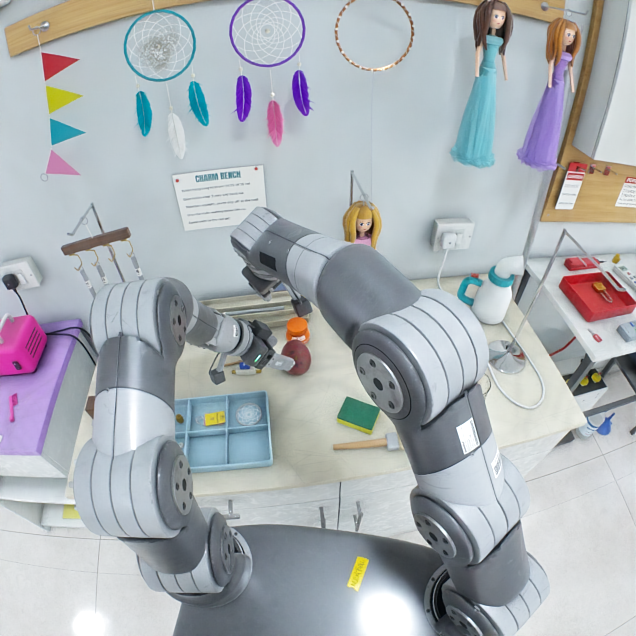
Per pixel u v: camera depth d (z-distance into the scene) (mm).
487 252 1079
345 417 772
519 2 559
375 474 712
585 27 598
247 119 719
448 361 251
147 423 299
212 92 665
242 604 433
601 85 651
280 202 876
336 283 302
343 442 757
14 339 799
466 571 299
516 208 974
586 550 1217
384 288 287
